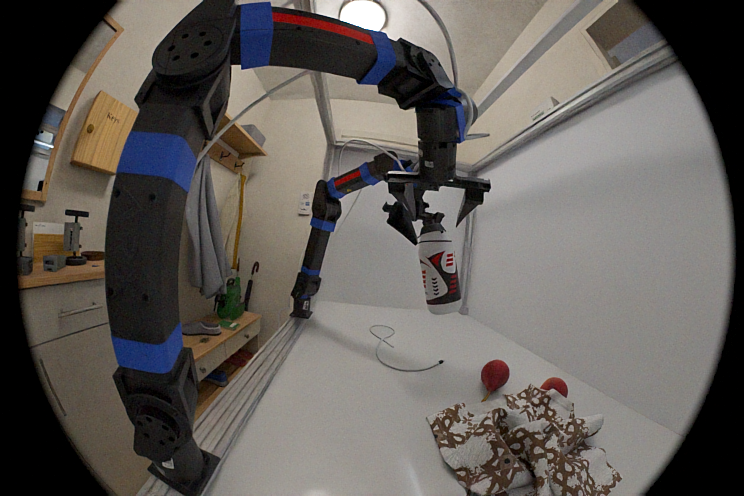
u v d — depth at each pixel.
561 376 0.337
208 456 0.099
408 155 0.953
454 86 0.208
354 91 1.466
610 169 0.268
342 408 0.285
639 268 0.198
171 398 0.071
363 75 0.178
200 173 0.862
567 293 0.418
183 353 0.110
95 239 0.294
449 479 0.145
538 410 0.221
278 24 0.088
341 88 1.428
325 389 0.331
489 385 0.320
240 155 1.325
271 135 1.550
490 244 0.851
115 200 0.052
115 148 0.282
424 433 0.237
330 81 1.333
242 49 0.092
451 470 0.159
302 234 1.592
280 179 1.569
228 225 1.223
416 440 0.222
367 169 0.526
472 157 1.371
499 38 0.652
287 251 1.587
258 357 0.361
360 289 0.985
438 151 0.242
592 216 0.345
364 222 0.979
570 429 0.137
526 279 0.603
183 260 0.916
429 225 0.384
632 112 0.145
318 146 1.583
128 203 0.059
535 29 0.429
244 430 0.182
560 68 0.412
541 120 0.468
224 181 1.230
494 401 0.299
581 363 0.311
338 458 0.179
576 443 0.114
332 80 1.321
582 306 0.357
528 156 0.597
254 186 1.553
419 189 0.435
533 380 0.351
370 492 0.130
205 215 0.878
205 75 0.069
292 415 0.244
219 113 0.113
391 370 0.431
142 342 0.065
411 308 1.013
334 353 0.481
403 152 0.949
